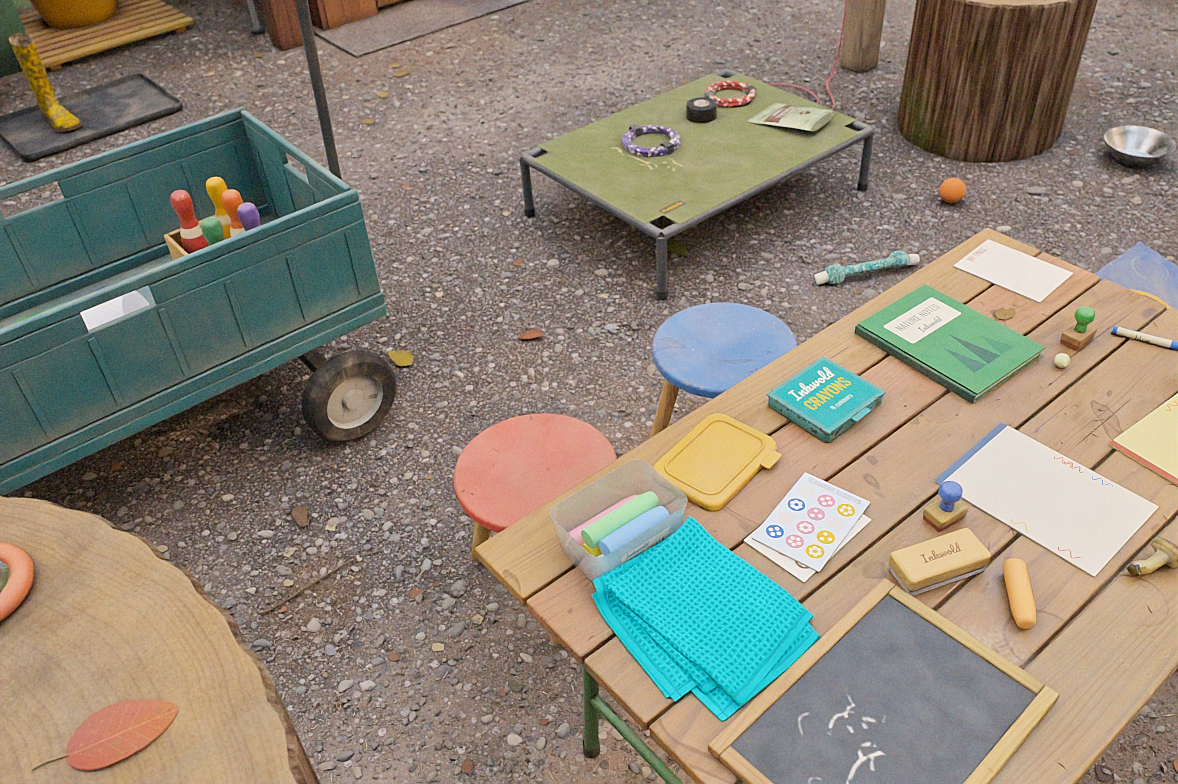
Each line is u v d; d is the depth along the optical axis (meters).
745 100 2.743
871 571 1.097
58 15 3.819
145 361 1.695
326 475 1.998
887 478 1.202
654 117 2.723
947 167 2.820
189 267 1.665
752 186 2.415
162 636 0.806
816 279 2.401
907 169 2.820
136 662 0.788
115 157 1.974
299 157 1.922
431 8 3.930
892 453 1.234
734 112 2.723
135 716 0.750
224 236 2.007
